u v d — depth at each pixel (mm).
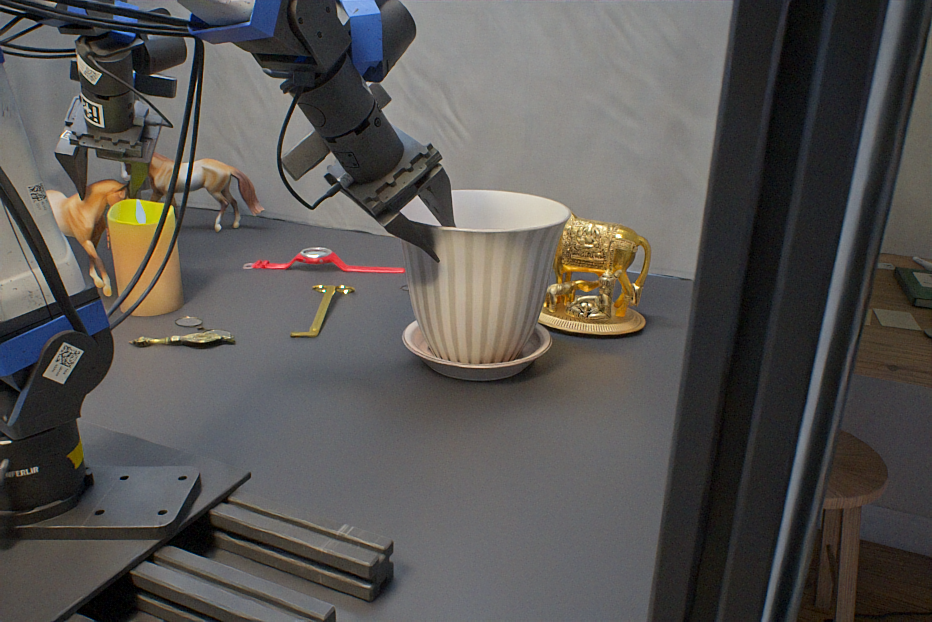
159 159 1248
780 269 173
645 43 1064
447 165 1245
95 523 472
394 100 1251
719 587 211
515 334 772
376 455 644
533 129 1168
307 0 532
